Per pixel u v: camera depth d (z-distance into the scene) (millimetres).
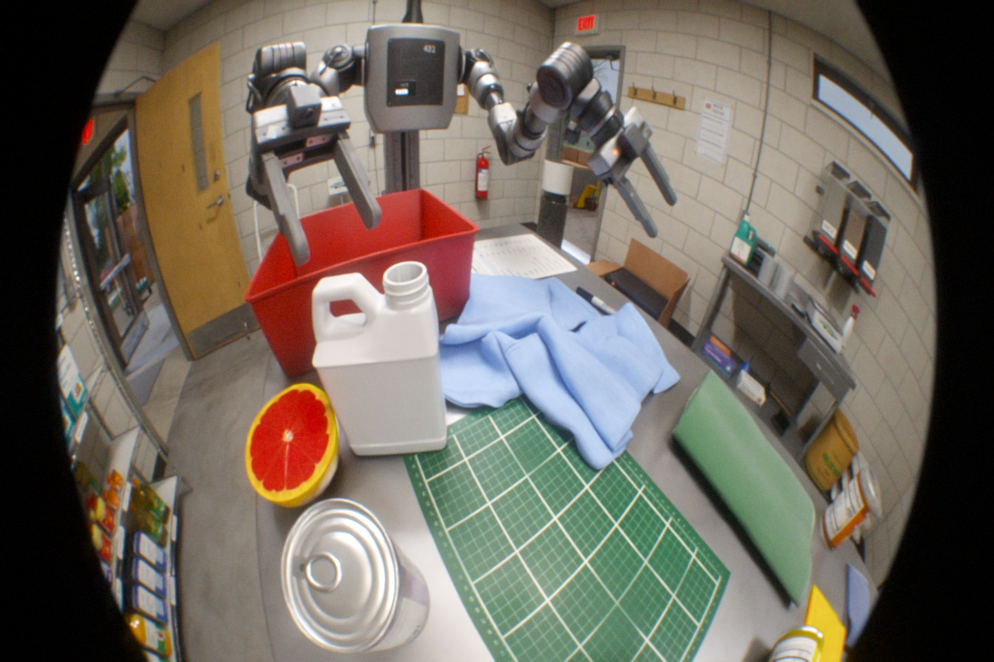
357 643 65
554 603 159
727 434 239
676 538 187
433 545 193
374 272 314
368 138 1884
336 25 1190
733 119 1055
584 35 1877
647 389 320
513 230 790
